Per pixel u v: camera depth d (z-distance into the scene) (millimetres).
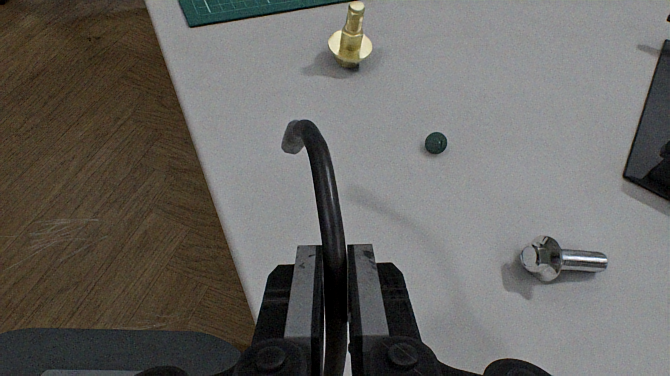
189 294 941
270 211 242
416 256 237
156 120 1204
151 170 1109
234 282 969
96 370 565
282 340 75
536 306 229
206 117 275
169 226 1027
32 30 1347
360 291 90
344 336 112
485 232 251
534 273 235
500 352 212
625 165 296
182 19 327
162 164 1124
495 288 232
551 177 282
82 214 1017
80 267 946
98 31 1381
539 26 380
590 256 235
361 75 316
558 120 314
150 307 916
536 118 312
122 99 1232
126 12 1450
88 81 1255
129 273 952
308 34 335
